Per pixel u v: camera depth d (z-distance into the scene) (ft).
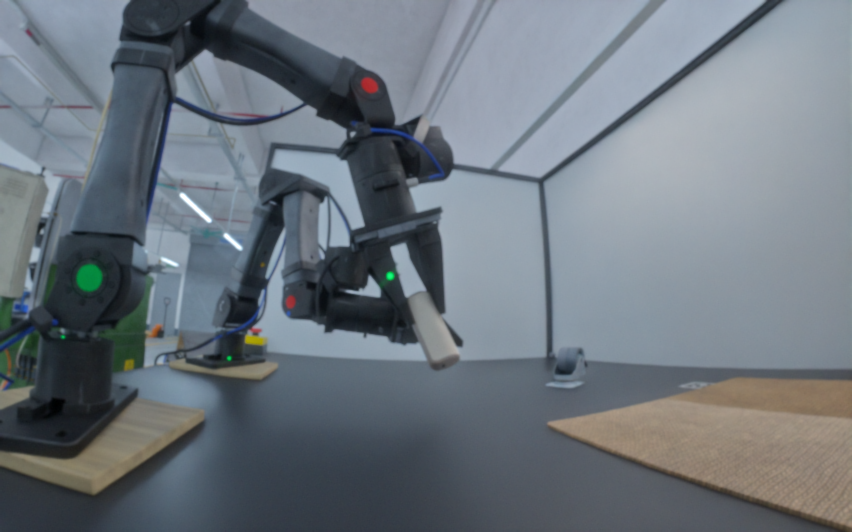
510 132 6.602
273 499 0.536
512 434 1.041
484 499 0.593
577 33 4.453
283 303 1.753
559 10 4.898
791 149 1.456
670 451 0.684
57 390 0.534
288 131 20.459
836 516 0.243
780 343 1.445
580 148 3.776
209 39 1.026
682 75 2.296
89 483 0.373
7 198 3.262
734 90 1.854
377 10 11.716
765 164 1.650
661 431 0.850
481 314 4.028
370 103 1.203
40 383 0.523
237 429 0.910
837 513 0.247
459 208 4.335
